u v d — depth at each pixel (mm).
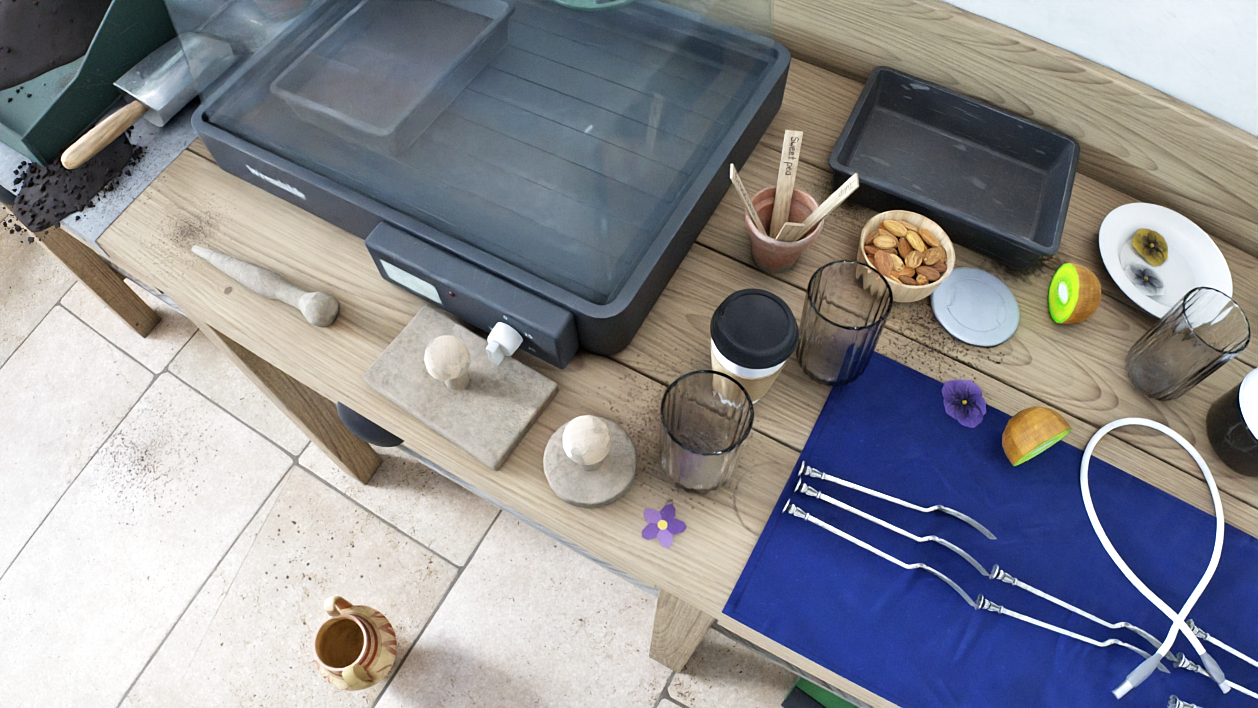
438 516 1493
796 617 543
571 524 584
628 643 1369
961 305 661
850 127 707
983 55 701
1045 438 545
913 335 655
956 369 638
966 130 751
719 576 562
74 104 785
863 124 766
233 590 1427
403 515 1495
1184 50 597
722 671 1340
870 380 632
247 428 1594
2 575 1439
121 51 809
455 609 1405
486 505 1502
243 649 1372
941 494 583
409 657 1364
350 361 658
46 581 1433
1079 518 568
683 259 699
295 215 739
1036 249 637
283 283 674
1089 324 656
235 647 1373
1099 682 508
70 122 791
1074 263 688
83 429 1601
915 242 652
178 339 1708
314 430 1268
